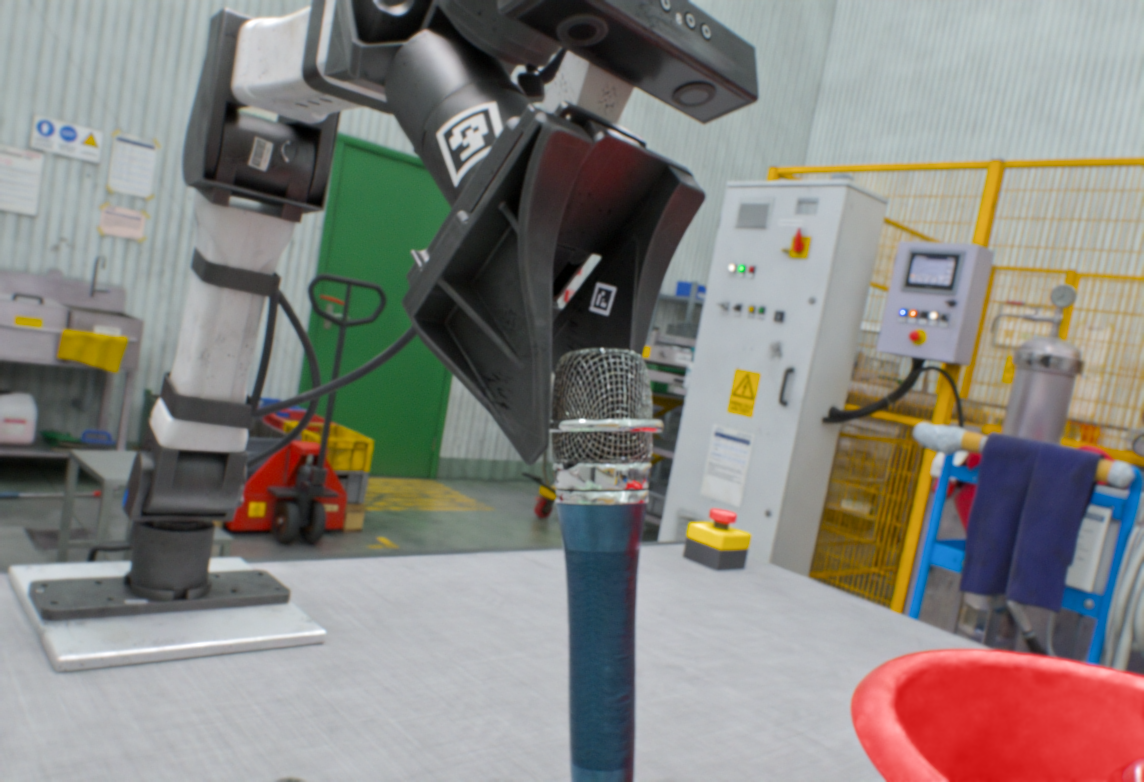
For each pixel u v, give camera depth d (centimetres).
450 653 76.8
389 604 86.4
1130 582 205.2
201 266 64.8
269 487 391.0
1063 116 637.1
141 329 422.7
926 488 323.5
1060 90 639.2
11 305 385.7
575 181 33.7
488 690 70.6
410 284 35.3
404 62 39.5
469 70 37.9
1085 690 57.7
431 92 37.9
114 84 436.8
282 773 53.3
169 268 470.1
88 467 293.6
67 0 416.9
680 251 722.6
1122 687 57.5
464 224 32.4
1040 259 641.7
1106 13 618.5
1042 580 210.8
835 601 119.7
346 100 50.8
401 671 71.2
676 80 34.5
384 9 40.0
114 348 410.2
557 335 38.9
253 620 73.2
